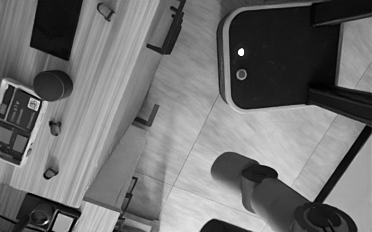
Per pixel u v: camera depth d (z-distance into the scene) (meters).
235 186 0.105
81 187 0.497
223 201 1.551
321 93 0.997
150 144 1.392
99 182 0.734
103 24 0.407
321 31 1.028
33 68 0.420
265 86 1.082
